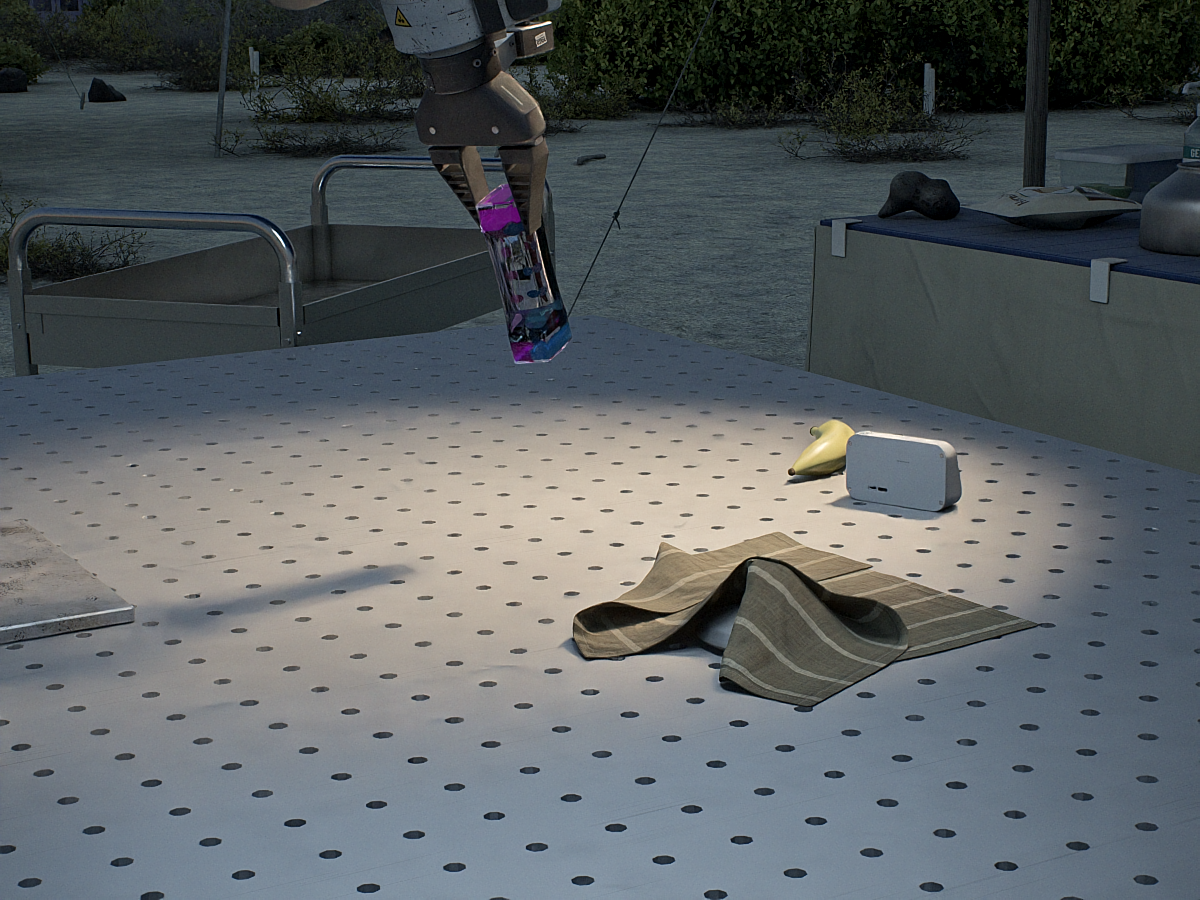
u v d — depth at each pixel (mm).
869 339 3171
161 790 1251
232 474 2035
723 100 18940
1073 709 1360
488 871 1131
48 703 1404
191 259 3420
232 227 2843
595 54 18570
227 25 14559
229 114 19260
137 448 2154
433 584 1660
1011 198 3071
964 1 17593
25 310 3001
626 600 1590
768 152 14465
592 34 18834
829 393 2369
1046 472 1988
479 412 2300
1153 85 18293
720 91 18026
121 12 34406
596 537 1788
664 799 1224
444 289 3251
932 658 1463
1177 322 2634
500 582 1662
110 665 1479
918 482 1855
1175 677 1417
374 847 1164
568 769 1272
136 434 2220
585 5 19248
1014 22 17773
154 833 1189
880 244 3130
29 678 1455
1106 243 2928
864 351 3184
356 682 1434
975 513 1845
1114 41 17802
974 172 12850
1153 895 1089
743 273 8830
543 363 2579
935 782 1243
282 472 2040
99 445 2171
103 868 1144
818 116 17762
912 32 17599
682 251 9542
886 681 1418
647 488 1953
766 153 14392
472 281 3340
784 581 1485
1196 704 1365
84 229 10740
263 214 11278
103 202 11998
